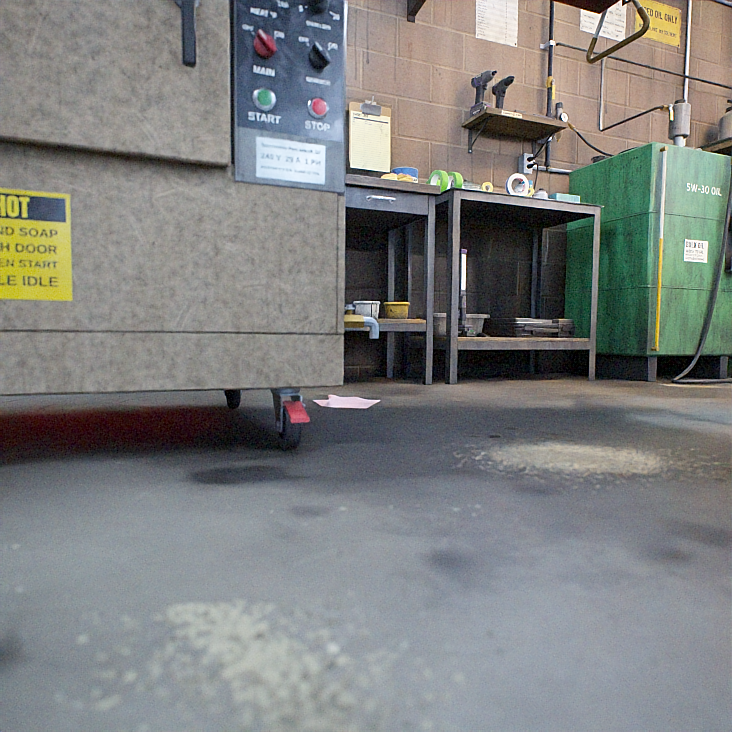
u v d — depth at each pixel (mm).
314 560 594
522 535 674
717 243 3041
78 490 845
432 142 3111
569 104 3445
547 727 345
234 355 1039
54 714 353
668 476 964
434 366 3205
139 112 930
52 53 878
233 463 1027
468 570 573
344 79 1083
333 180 1087
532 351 3416
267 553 612
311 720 348
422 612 486
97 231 940
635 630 460
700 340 3039
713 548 639
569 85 3437
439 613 485
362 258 2995
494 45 3218
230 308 1030
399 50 3000
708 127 3909
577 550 629
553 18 3290
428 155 3104
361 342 3024
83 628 454
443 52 3099
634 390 2465
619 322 3038
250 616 474
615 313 3062
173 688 379
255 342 1052
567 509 777
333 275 1102
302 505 783
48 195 909
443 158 3141
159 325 986
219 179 1009
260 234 1043
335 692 377
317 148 1071
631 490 875
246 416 1597
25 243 901
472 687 384
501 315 3355
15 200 892
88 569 566
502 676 396
